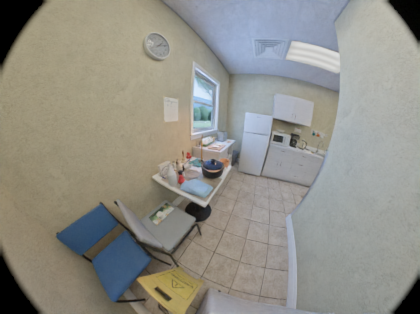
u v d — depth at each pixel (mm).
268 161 2041
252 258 678
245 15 316
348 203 251
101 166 396
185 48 675
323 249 277
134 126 597
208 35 698
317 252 310
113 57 209
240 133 2660
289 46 587
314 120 1585
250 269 564
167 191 1137
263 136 1847
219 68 1527
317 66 672
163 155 984
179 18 342
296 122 1651
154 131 802
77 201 210
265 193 1708
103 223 323
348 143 328
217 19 413
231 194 1698
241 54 1126
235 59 1318
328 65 497
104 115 347
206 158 1424
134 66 377
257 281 433
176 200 1330
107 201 436
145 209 819
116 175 518
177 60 687
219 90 1784
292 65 995
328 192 490
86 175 290
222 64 1566
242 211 1337
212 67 1306
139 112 599
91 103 237
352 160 285
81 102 175
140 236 289
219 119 2203
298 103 1462
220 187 1875
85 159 280
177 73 778
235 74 2004
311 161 1547
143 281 171
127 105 481
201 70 1087
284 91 1689
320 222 455
